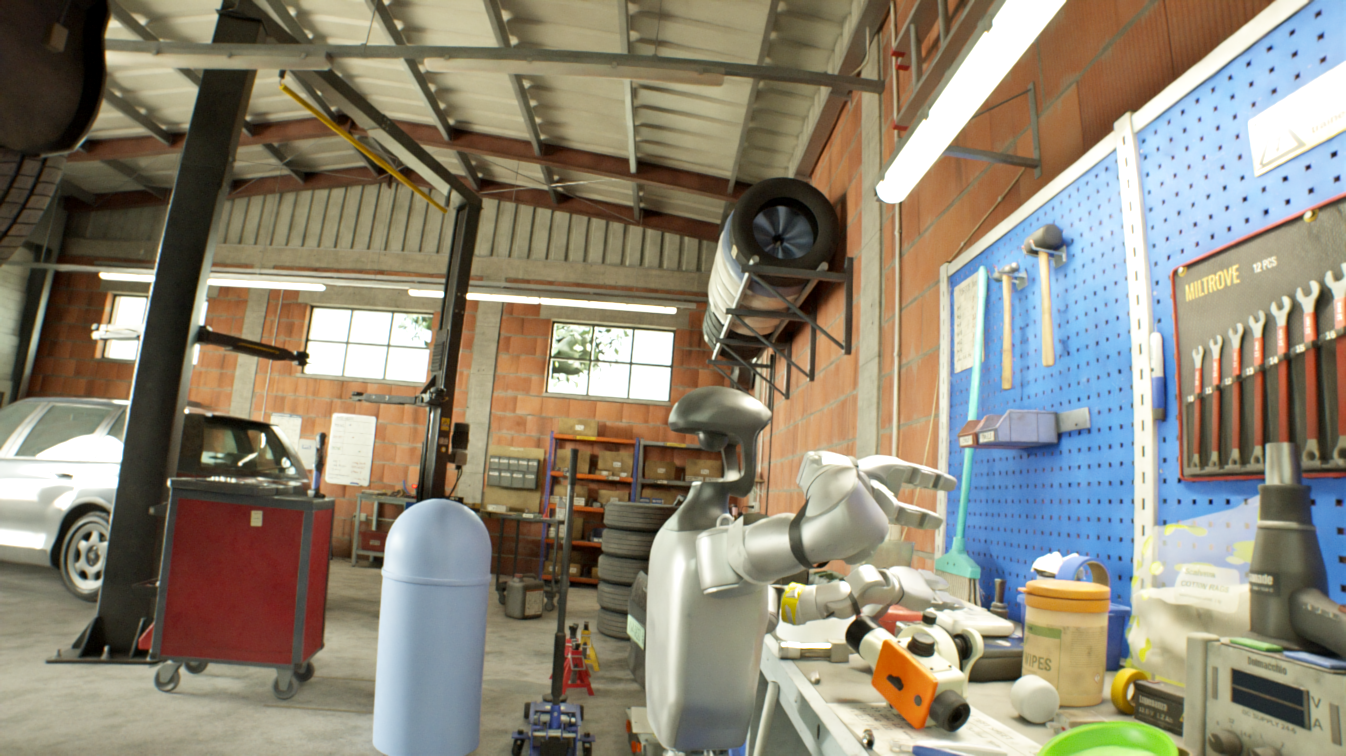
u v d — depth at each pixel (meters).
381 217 8.899
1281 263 0.917
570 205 8.884
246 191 8.689
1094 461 1.380
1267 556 0.671
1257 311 0.958
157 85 6.489
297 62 3.136
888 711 0.883
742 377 7.687
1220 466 1.005
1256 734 0.606
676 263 9.012
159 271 3.540
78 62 1.293
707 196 7.627
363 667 3.713
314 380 8.438
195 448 4.641
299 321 8.537
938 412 2.408
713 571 0.775
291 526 3.051
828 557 0.661
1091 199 1.439
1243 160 0.997
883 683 0.875
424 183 8.829
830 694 0.962
